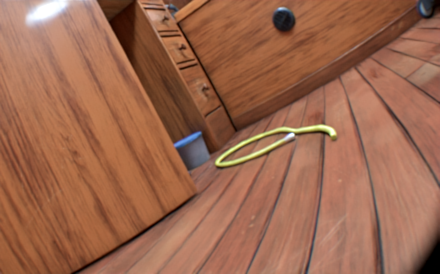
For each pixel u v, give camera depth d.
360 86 0.684
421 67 0.443
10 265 0.465
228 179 0.682
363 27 0.944
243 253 0.320
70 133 0.624
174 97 1.184
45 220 0.531
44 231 0.521
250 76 1.240
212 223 0.475
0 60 0.619
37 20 0.693
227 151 0.940
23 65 0.637
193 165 1.029
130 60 1.272
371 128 0.409
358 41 0.964
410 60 0.535
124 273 0.434
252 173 0.621
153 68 1.219
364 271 0.154
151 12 1.252
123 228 0.586
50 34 0.693
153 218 0.621
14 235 0.494
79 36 0.724
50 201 0.551
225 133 1.198
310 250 0.242
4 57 0.625
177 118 1.187
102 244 0.555
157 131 0.712
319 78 1.068
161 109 1.222
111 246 0.560
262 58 1.202
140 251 0.505
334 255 0.205
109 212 0.589
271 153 0.679
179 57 1.228
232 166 0.778
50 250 0.509
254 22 1.201
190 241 0.446
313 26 1.065
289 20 1.108
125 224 0.592
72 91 0.663
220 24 1.284
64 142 0.611
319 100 0.874
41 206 0.539
